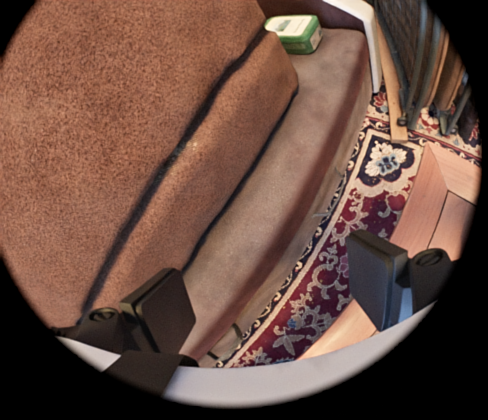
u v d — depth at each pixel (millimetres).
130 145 272
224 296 410
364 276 61
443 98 468
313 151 467
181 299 80
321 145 471
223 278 427
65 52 187
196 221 406
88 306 292
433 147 213
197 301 425
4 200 168
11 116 162
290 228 467
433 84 441
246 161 449
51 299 225
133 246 323
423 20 303
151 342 51
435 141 584
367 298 57
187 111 309
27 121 178
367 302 56
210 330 394
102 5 197
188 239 412
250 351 594
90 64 212
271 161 500
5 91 148
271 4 687
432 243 168
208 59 313
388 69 791
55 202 218
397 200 604
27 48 152
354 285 71
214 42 316
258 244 434
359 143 775
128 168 273
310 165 462
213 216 451
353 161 760
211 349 477
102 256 282
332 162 581
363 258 62
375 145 734
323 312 563
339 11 548
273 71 416
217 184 400
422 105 505
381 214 619
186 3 265
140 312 52
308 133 484
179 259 416
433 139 592
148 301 58
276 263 482
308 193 475
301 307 611
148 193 330
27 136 182
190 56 292
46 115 193
